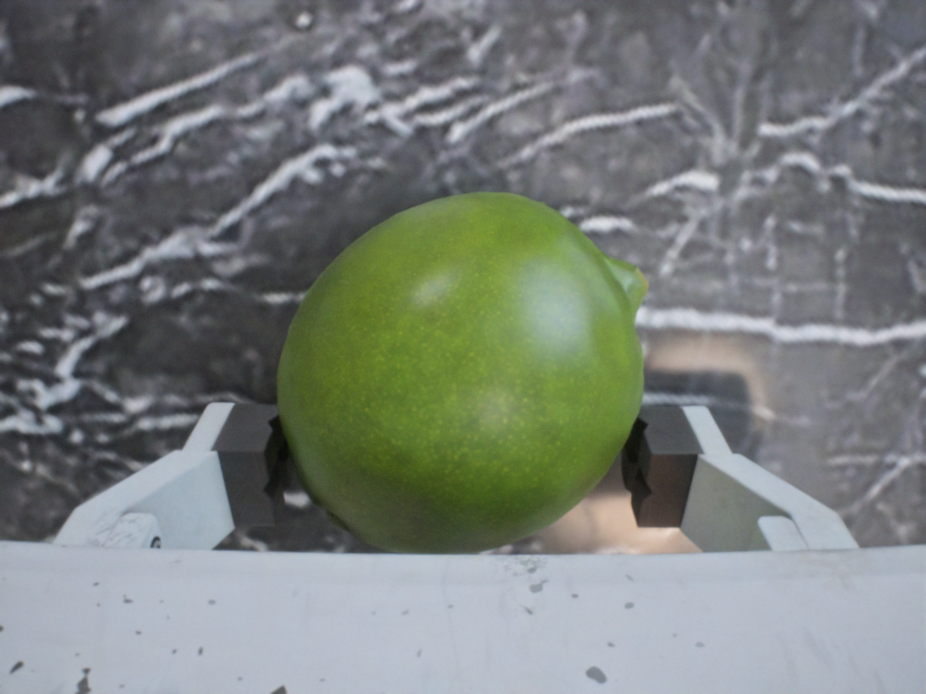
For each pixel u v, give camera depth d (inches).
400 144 5.94
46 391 6.29
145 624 2.84
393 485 4.03
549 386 3.89
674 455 4.54
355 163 5.97
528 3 5.76
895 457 6.26
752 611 2.95
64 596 2.94
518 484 3.98
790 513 3.94
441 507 4.03
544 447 3.94
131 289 6.15
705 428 4.78
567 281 4.09
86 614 2.87
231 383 6.25
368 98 5.89
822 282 6.05
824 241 6.00
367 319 3.96
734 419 6.23
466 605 2.98
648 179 5.95
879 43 5.75
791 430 6.24
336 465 4.13
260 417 4.85
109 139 5.97
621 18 5.77
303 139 5.95
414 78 5.87
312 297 4.45
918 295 6.05
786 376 6.17
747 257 6.03
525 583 3.10
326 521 6.42
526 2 5.76
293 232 6.06
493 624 2.90
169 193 6.03
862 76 5.79
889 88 5.80
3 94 5.92
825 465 6.28
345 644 2.79
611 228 6.01
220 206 6.04
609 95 5.86
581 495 4.48
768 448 6.26
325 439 4.10
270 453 4.67
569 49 5.81
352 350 3.95
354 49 5.84
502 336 3.86
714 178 5.94
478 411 3.81
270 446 4.67
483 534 4.21
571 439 4.00
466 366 3.80
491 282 3.94
